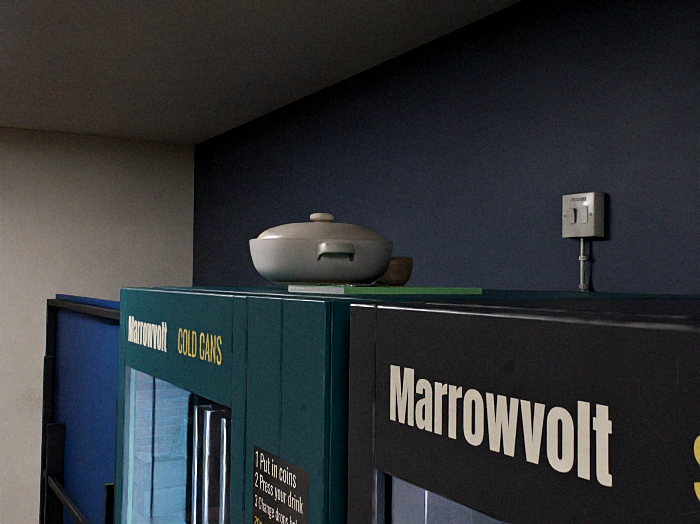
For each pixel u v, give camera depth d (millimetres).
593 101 1586
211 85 2596
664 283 1429
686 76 1400
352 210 2431
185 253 3753
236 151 3301
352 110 2445
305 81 2527
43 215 3452
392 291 1078
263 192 3042
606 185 1551
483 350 586
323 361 809
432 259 2056
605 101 1559
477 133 1905
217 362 1079
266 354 936
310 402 832
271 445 917
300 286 1151
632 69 1504
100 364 2504
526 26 1764
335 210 2527
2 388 3364
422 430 652
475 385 593
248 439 978
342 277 1381
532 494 538
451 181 1992
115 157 3604
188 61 2312
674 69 1422
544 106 1707
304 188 2728
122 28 2015
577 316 517
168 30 2025
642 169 1477
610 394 481
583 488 498
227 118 3131
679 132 1409
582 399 500
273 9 1855
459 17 1896
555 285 1666
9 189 3389
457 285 1960
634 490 464
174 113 3050
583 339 500
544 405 529
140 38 2097
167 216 3715
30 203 3428
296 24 1962
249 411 977
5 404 3369
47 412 3077
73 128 3394
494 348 575
